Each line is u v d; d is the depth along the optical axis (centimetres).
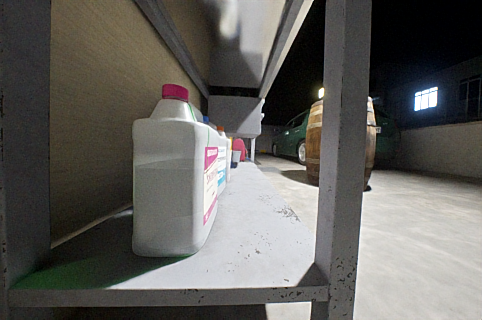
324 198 18.7
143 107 45.2
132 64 39.7
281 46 50.6
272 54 57.7
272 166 269.9
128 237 24.3
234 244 23.8
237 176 80.3
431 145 269.3
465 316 28.5
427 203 94.6
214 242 24.1
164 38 48.2
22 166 15.6
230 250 22.4
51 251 20.2
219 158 46.4
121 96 36.5
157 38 50.7
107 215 33.6
